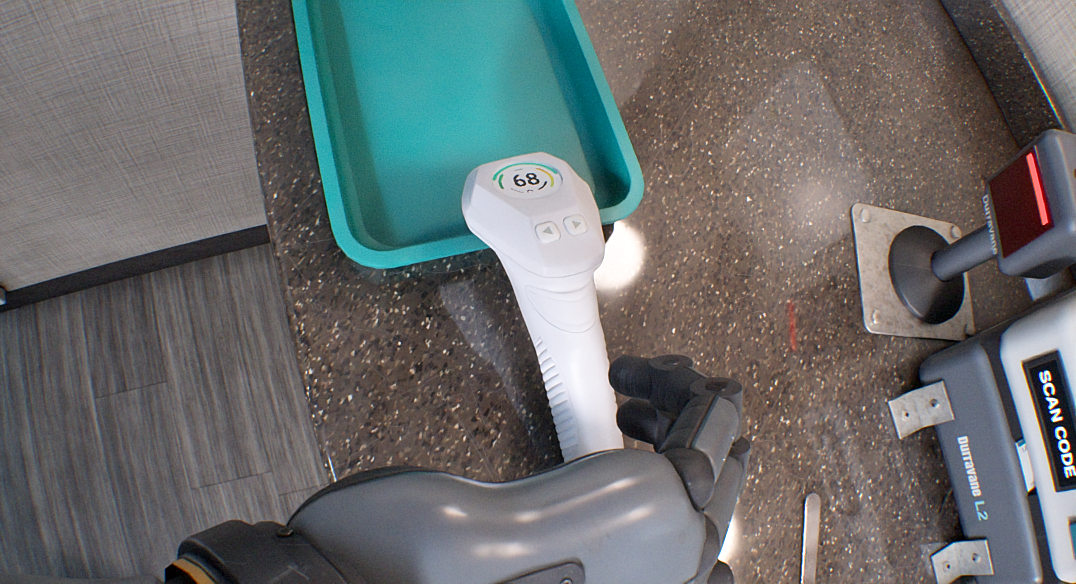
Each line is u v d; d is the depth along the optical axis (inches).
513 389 15.05
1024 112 20.51
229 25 27.76
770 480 15.59
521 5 18.05
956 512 16.37
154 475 44.07
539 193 13.21
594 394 13.27
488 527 5.95
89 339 45.68
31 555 39.87
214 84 31.28
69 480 42.36
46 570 39.86
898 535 15.83
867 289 17.61
